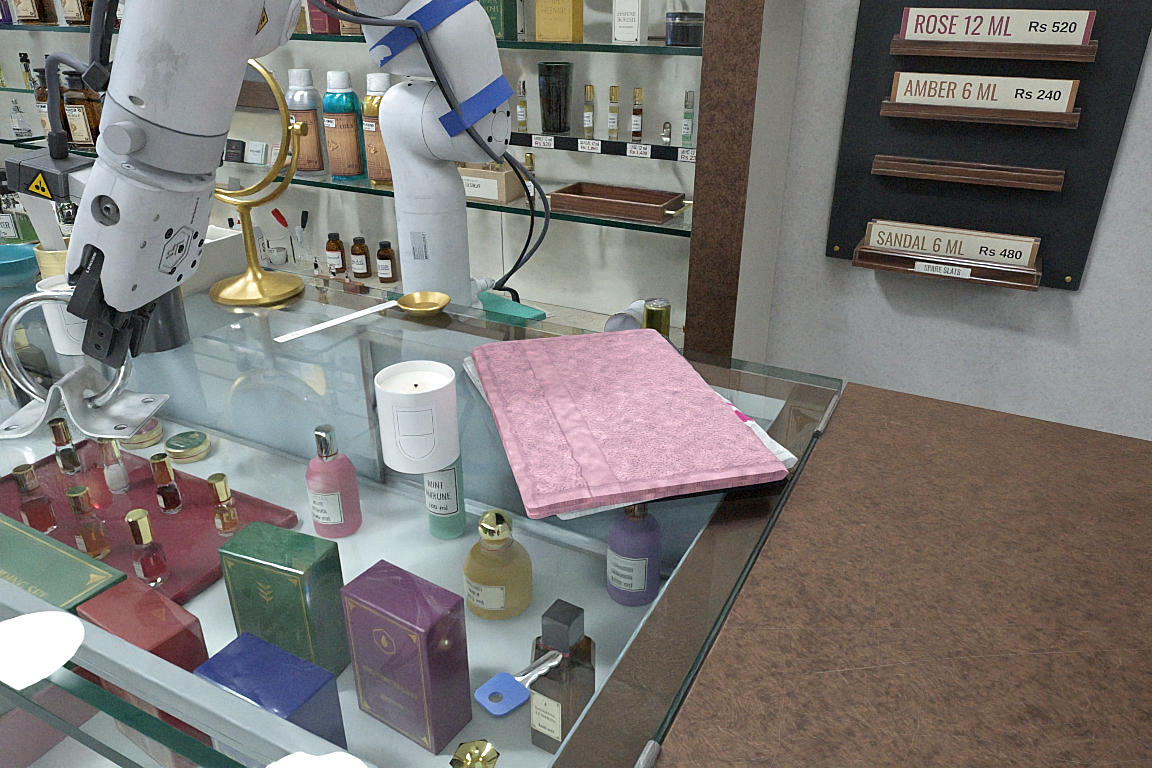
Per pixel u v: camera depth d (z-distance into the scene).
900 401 0.701
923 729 0.387
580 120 1.739
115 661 0.439
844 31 1.450
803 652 0.432
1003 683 0.414
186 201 0.574
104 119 0.528
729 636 0.443
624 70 1.654
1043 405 1.540
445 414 0.579
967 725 0.389
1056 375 1.510
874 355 1.651
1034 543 0.520
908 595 0.474
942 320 1.565
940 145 1.436
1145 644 0.439
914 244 1.458
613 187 1.619
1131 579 0.488
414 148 1.038
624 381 0.675
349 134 1.768
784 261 1.661
